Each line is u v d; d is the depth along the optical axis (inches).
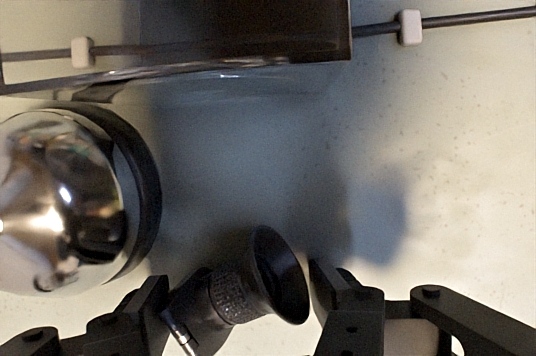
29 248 4.17
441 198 5.46
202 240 5.91
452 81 5.21
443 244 5.55
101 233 4.60
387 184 5.51
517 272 5.49
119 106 5.75
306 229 5.72
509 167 5.29
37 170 4.15
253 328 6.04
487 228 5.45
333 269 4.94
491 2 4.99
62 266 4.36
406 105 5.33
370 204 5.58
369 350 2.45
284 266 5.61
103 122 5.31
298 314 4.95
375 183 5.53
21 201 4.08
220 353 6.17
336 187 5.59
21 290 4.45
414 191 5.48
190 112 5.65
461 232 5.49
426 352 3.58
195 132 5.69
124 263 5.35
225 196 5.78
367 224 5.62
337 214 5.65
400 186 5.50
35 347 3.11
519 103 5.15
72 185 4.30
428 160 5.40
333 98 5.42
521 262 5.46
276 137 5.58
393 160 5.45
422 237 5.56
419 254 5.60
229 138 5.65
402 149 5.42
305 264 5.80
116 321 3.63
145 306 4.09
